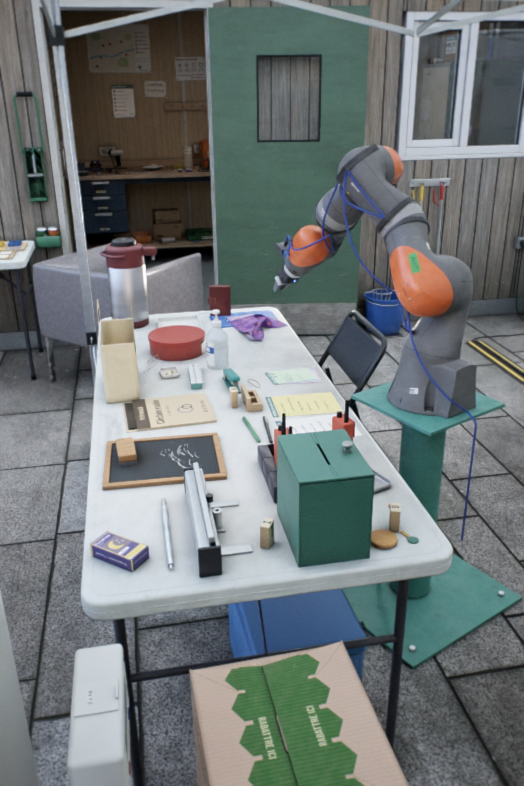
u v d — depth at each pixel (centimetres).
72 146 286.3
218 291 289.1
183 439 189.5
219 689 121.6
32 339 476.6
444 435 216.8
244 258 473.0
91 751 94.5
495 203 501.2
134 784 168.9
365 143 467.1
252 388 223.1
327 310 488.5
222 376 232.7
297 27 417.8
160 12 275.3
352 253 472.8
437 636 222.5
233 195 456.3
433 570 142.6
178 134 714.6
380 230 206.0
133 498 164.0
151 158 718.7
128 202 731.4
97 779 94.2
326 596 194.6
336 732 112.7
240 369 238.3
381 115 461.9
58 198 444.3
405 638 221.8
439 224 493.3
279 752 110.0
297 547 138.5
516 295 527.2
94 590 134.0
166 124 708.7
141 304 277.7
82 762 93.1
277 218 462.7
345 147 445.5
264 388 223.0
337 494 134.4
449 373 200.1
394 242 201.0
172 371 235.3
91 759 93.4
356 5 432.9
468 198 495.9
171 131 712.2
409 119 468.9
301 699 118.9
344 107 436.0
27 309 467.8
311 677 123.3
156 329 257.3
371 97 456.2
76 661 109.5
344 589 243.8
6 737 115.4
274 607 190.7
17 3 399.0
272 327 278.3
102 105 690.7
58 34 269.2
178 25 675.8
